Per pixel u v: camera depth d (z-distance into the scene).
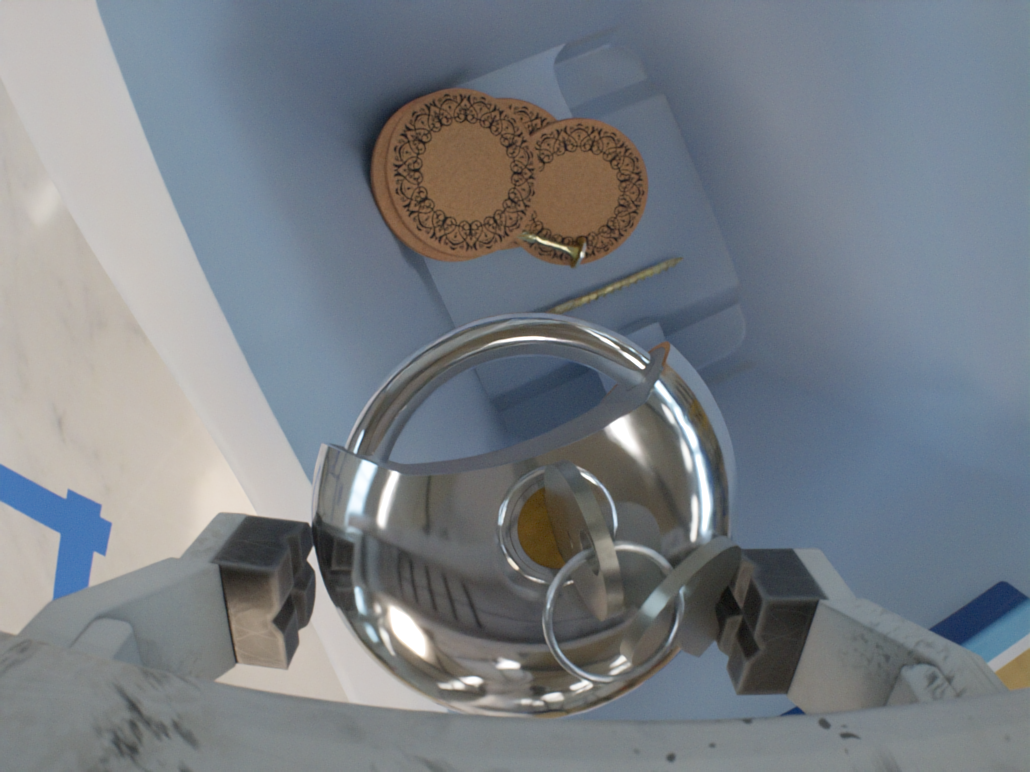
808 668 0.087
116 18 0.126
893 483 0.271
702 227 0.461
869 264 0.304
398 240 0.383
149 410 0.469
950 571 0.208
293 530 0.095
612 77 0.449
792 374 0.416
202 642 0.083
